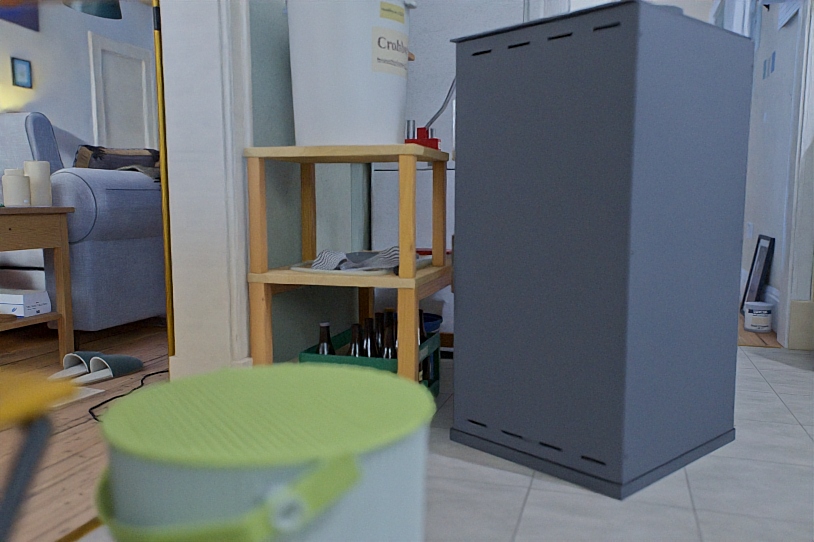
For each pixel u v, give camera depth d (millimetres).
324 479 591
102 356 2266
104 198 2519
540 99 1426
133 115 7023
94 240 2561
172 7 1620
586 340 1389
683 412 1507
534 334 1482
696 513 1305
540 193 1443
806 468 1526
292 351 2003
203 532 571
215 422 688
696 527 1250
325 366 909
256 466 583
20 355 2615
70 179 2499
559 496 1373
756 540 1207
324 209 2186
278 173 1888
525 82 1450
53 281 2602
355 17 1578
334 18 1578
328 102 1610
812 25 2582
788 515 1302
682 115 1396
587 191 1361
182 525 605
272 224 1864
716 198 1529
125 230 2661
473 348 1615
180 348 1715
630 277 1315
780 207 3123
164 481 606
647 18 1277
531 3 2284
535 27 1422
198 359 1703
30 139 2575
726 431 1665
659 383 1425
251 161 1662
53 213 2353
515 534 1219
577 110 1364
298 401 758
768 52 3541
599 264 1354
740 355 2600
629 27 1273
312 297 2121
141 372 2352
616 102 1302
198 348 1700
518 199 1486
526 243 1479
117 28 6774
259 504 589
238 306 1679
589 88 1341
